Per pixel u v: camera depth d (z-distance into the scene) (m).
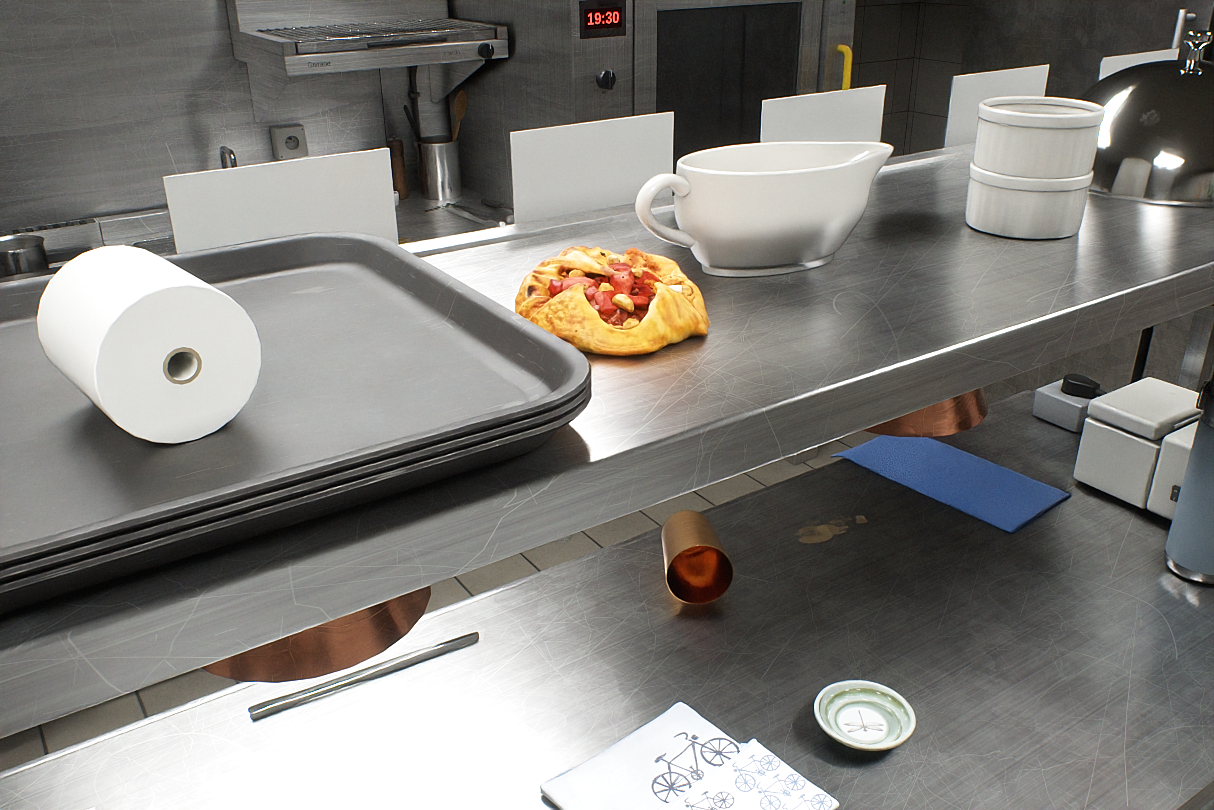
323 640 0.552
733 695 1.070
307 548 0.411
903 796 0.945
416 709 1.055
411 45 2.541
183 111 2.676
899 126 4.171
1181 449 1.316
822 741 1.009
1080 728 1.021
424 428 0.473
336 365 0.541
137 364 0.436
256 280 0.670
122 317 0.425
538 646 1.144
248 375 0.471
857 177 0.697
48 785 0.965
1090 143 0.765
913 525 1.364
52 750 2.257
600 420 0.512
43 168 2.544
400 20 2.787
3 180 2.506
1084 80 2.719
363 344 0.568
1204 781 0.957
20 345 0.571
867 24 3.883
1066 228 0.788
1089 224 0.826
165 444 0.461
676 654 1.130
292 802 0.945
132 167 2.655
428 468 0.431
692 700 1.063
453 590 2.784
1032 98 0.822
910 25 4.008
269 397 0.506
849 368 0.568
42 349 0.565
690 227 0.692
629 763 0.969
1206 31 0.916
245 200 0.703
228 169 0.690
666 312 0.594
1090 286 0.689
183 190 0.679
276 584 0.403
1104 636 1.150
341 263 0.695
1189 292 0.728
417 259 0.646
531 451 0.483
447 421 0.480
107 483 0.430
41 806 0.942
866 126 1.007
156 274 0.449
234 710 1.056
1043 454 1.539
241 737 1.021
